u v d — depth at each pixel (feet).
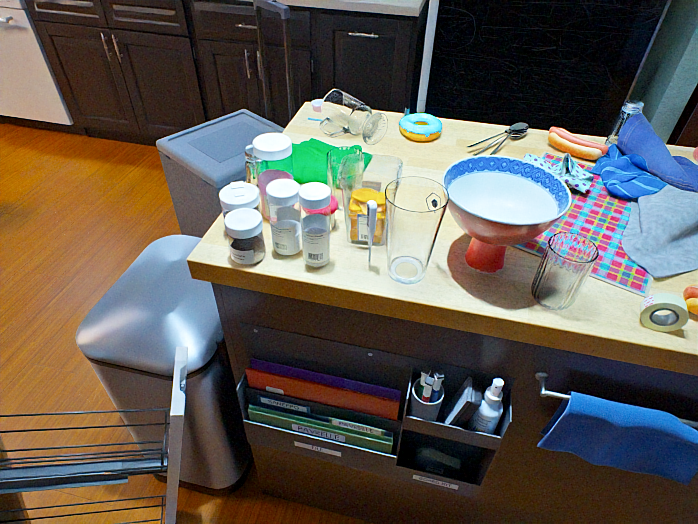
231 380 3.779
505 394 2.678
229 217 2.372
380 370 2.809
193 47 7.662
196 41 7.611
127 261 6.944
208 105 8.316
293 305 2.616
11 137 9.633
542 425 2.792
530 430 2.852
